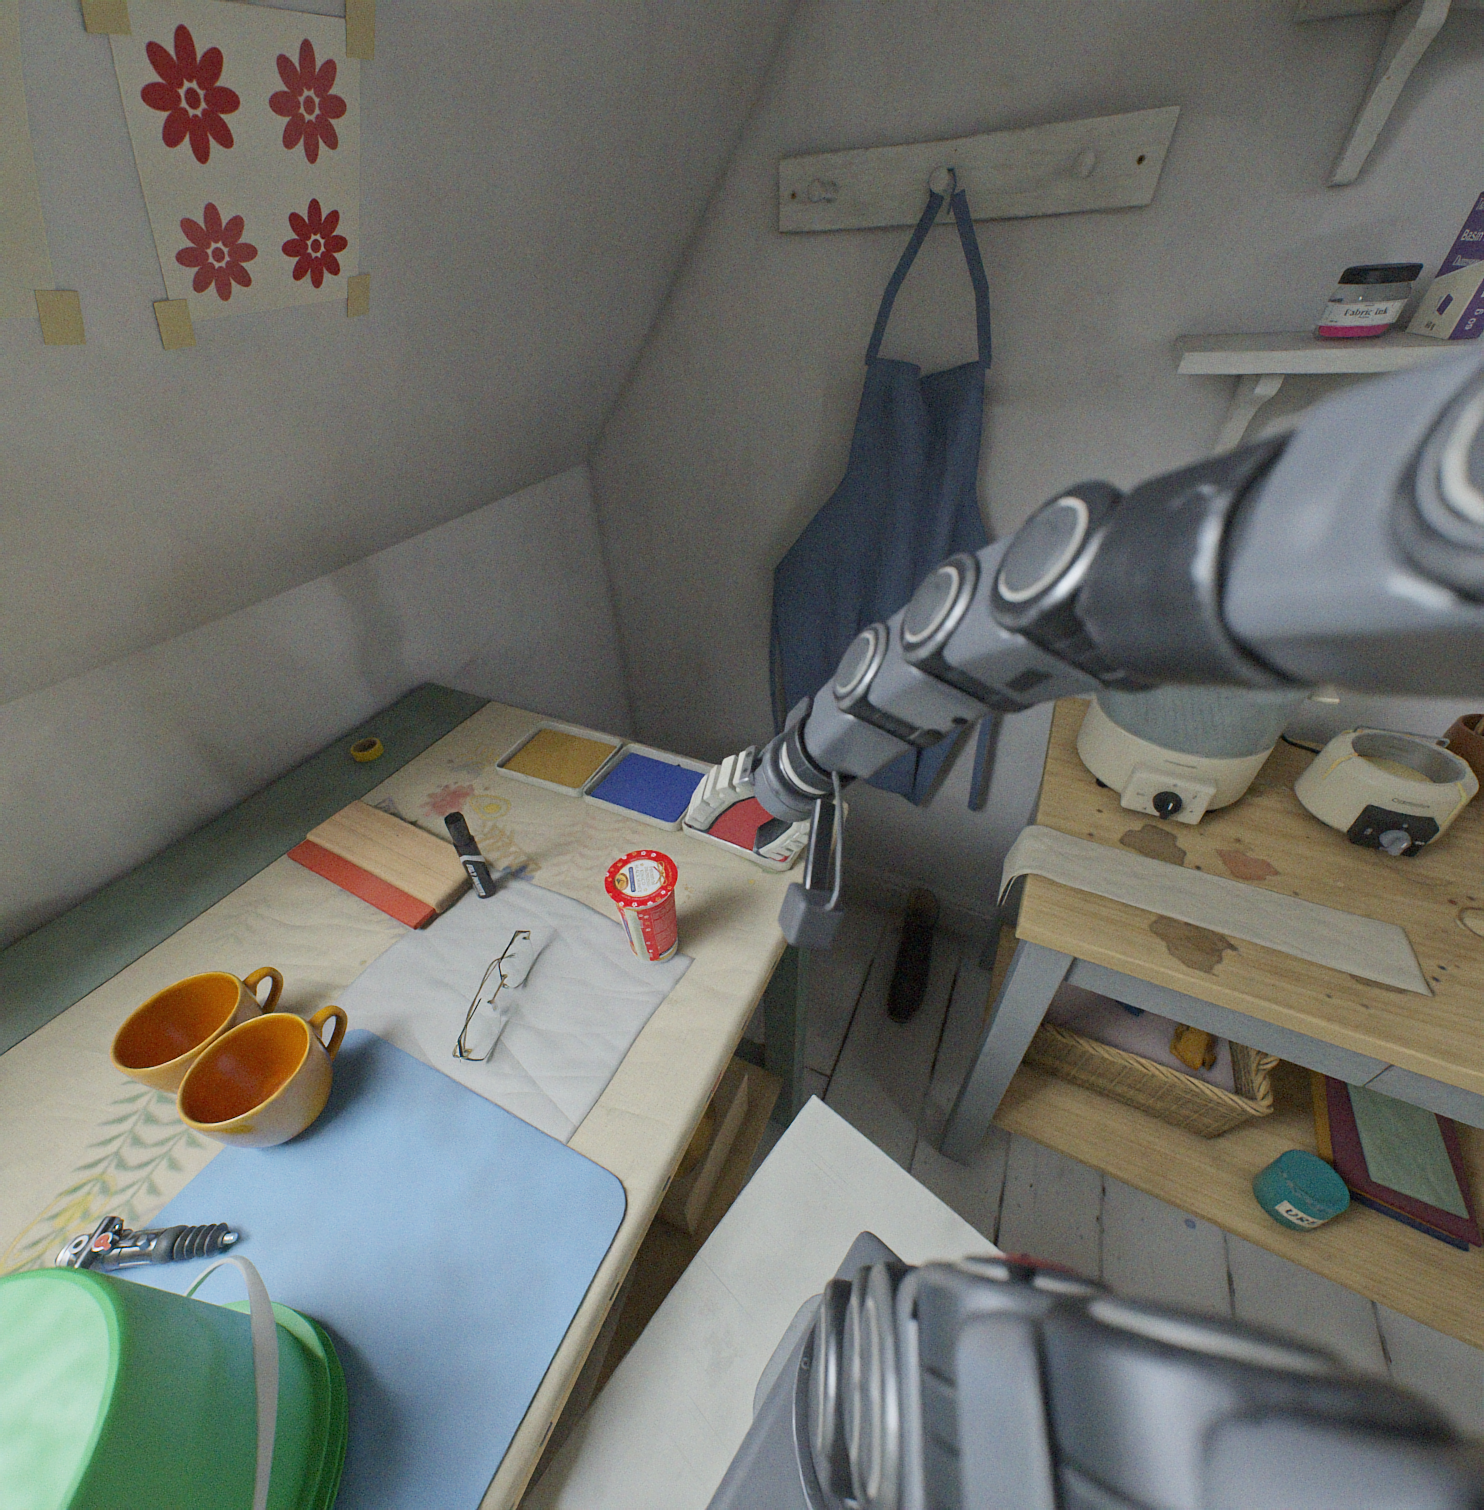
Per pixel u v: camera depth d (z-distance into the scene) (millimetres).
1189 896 814
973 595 222
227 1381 334
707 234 1031
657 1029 602
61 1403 276
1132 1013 1172
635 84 717
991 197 848
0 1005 660
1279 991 714
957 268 917
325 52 473
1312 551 116
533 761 909
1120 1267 1149
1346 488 114
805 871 316
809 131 905
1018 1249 1171
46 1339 292
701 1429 457
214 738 856
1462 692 121
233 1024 544
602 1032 601
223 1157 530
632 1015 613
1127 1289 1126
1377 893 811
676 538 1393
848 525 1156
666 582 1475
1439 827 832
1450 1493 72
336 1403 401
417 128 563
